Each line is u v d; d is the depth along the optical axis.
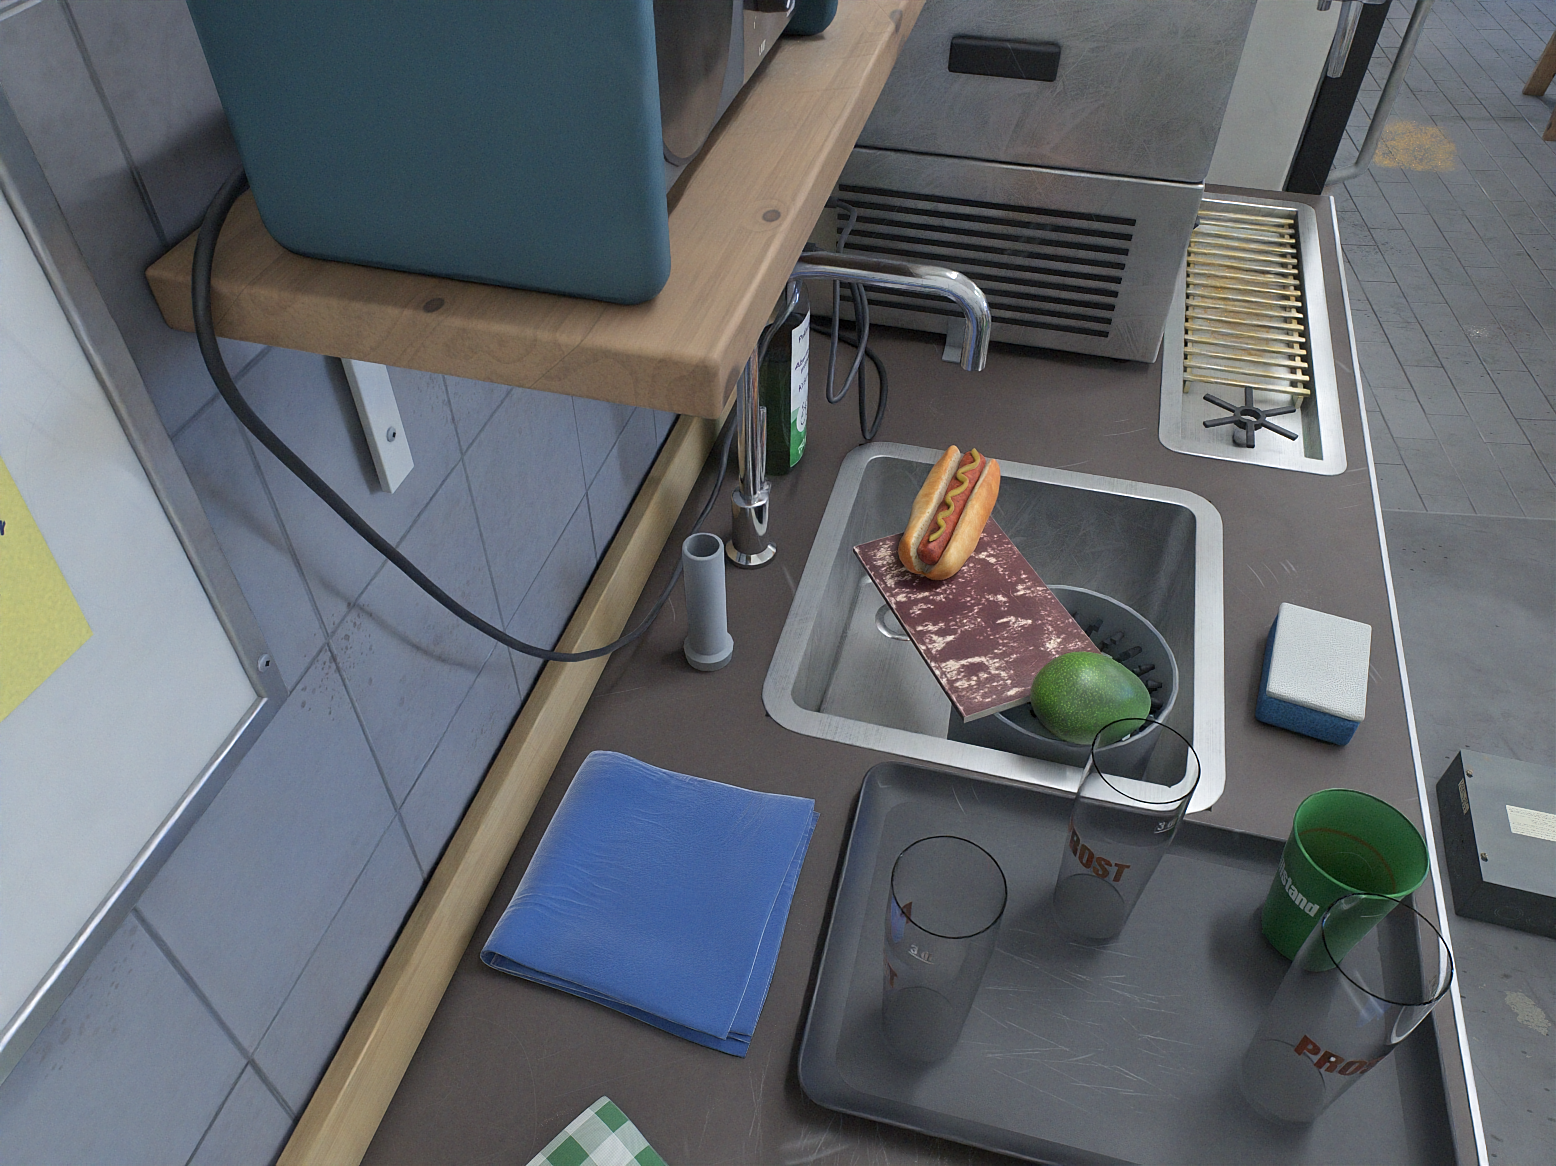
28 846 0.397
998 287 1.227
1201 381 1.265
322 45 0.352
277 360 0.502
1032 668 0.922
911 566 0.983
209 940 0.532
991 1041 0.731
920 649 0.940
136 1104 0.505
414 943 0.708
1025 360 1.274
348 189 0.386
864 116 0.544
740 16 0.454
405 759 0.685
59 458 0.378
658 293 0.389
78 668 0.403
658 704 0.930
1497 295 3.093
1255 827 0.848
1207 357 1.328
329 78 0.360
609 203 0.364
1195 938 0.781
